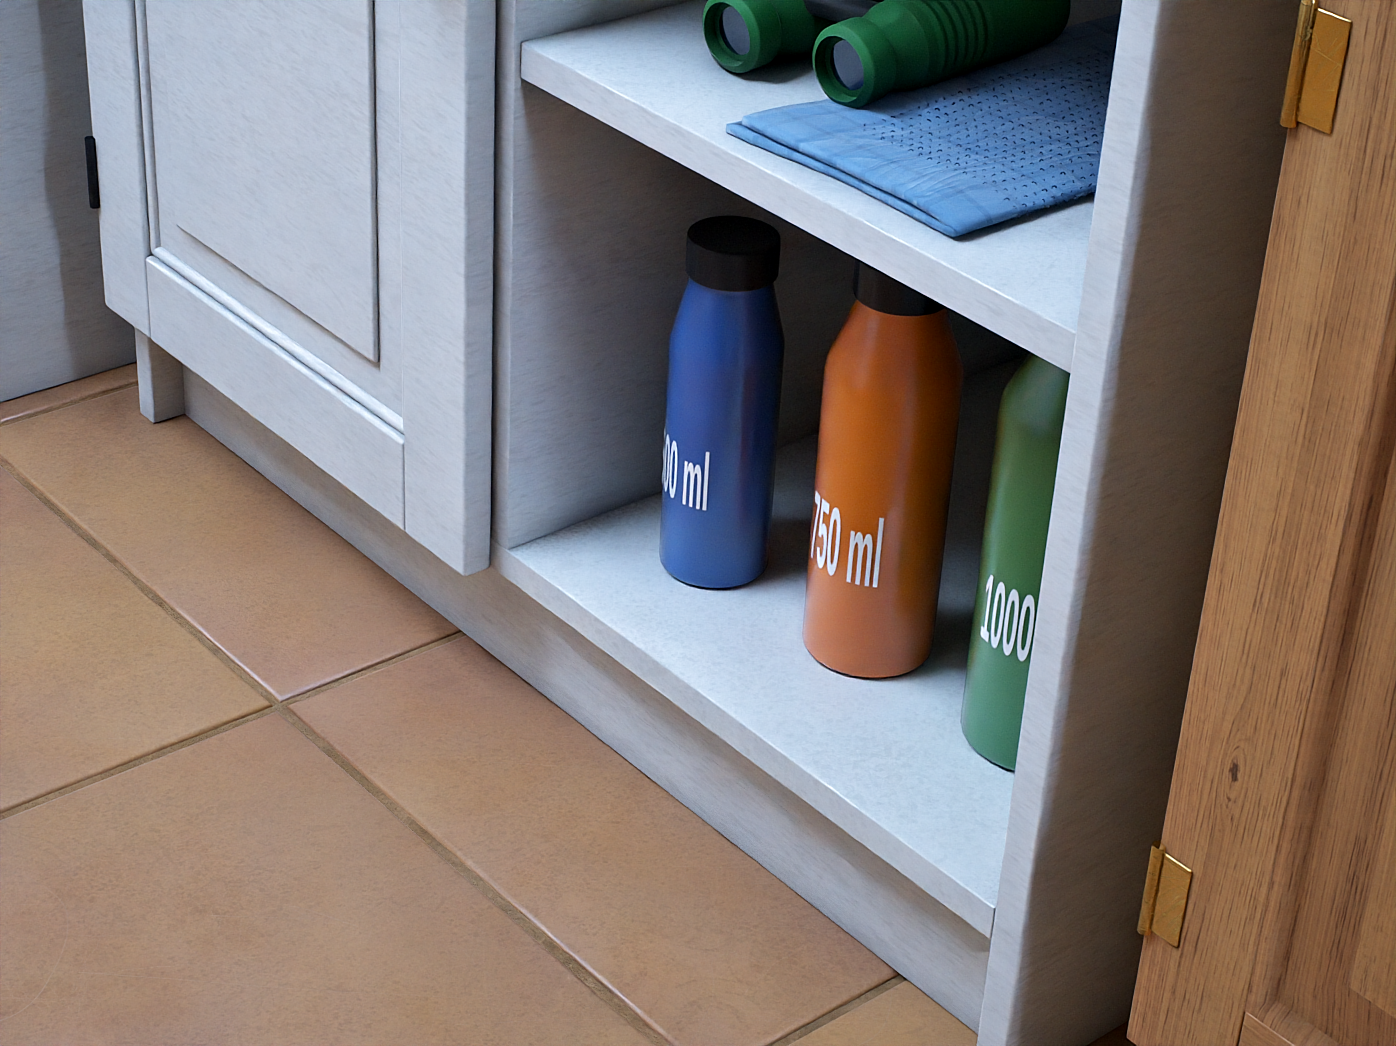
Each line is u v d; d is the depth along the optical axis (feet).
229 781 4.962
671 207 4.906
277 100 5.062
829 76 4.270
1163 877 3.846
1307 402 3.362
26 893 4.658
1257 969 3.761
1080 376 3.668
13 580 5.508
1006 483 4.259
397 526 5.184
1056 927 4.208
